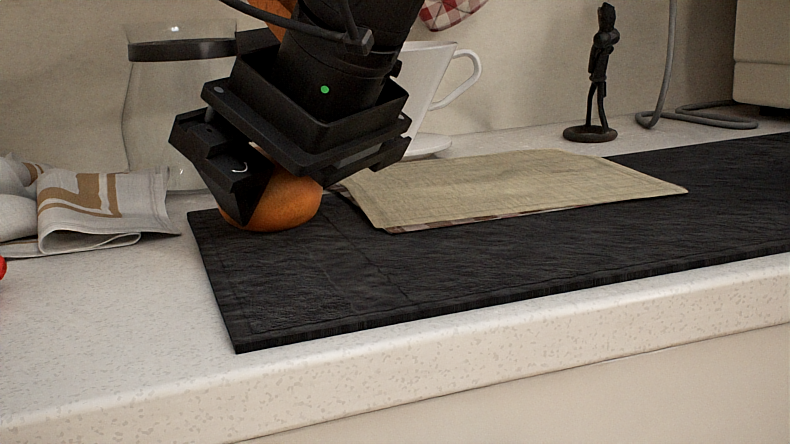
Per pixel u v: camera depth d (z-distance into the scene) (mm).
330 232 458
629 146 671
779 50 719
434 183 548
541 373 346
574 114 818
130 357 319
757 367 395
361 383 317
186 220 520
